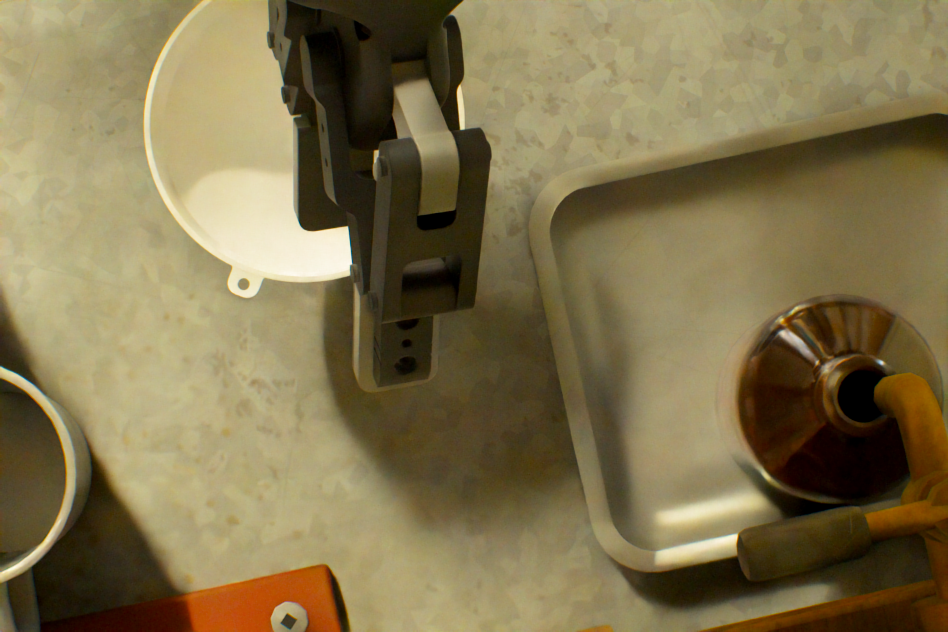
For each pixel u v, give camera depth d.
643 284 1.043
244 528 1.039
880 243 1.045
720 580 1.038
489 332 1.045
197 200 0.950
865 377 1.039
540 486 1.041
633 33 1.055
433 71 0.601
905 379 0.767
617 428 1.037
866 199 1.046
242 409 1.042
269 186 0.980
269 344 1.044
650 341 1.041
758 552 0.714
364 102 0.605
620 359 1.041
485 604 1.037
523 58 1.054
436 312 0.623
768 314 1.042
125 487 1.040
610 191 1.036
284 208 0.974
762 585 1.038
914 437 0.753
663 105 1.052
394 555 1.038
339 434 1.042
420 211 0.593
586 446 1.020
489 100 1.052
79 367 1.043
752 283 1.043
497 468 1.041
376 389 0.670
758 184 1.045
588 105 1.052
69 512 0.954
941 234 1.045
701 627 1.037
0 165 1.049
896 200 1.046
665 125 1.052
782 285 1.043
